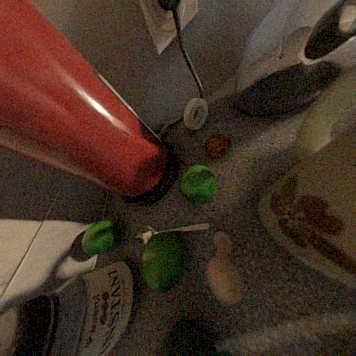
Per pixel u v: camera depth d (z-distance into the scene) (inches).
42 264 6.20
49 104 2.96
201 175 4.73
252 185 5.28
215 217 5.46
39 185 7.60
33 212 6.86
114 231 7.38
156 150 6.26
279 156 5.27
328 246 1.98
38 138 3.19
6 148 3.48
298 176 2.38
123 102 4.82
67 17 6.30
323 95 3.13
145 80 8.92
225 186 5.88
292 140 5.31
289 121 5.76
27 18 2.72
